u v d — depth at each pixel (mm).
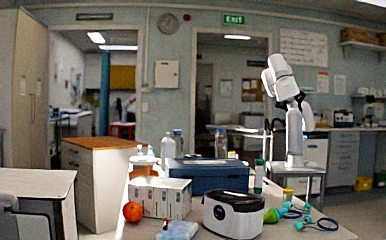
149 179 1204
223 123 8369
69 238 1193
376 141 4877
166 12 4278
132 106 10558
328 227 1014
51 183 1206
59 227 1041
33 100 3555
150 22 4253
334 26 4668
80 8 4097
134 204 1056
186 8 4316
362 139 4834
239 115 8526
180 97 4361
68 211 1231
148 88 4273
